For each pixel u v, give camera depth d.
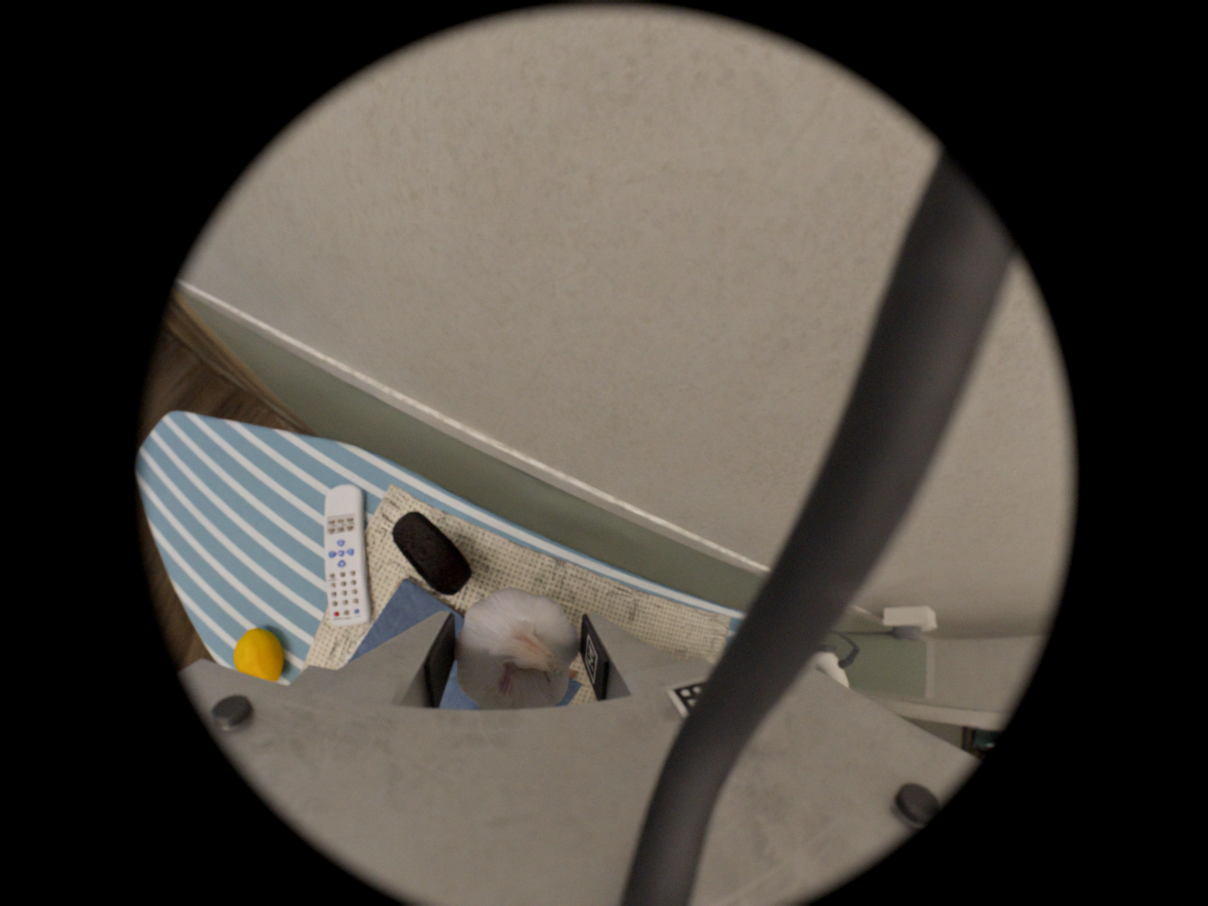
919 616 0.290
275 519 0.212
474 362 0.167
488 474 0.369
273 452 0.231
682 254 0.079
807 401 0.111
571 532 0.504
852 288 0.064
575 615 0.317
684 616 0.366
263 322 0.188
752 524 0.240
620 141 0.051
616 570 0.359
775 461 0.156
